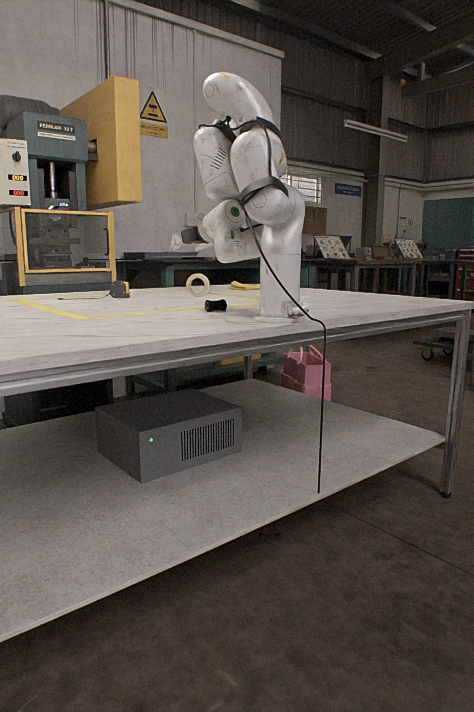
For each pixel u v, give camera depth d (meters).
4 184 1.955
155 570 1.043
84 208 2.206
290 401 2.244
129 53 2.782
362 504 1.782
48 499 1.337
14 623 0.879
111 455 1.576
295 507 1.308
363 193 9.823
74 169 2.167
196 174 3.169
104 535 1.169
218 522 1.231
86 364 0.835
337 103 9.079
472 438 2.418
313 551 1.498
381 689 1.007
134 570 1.039
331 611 1.240
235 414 1.628
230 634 1.163
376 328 1.364
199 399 1.721
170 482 1.446
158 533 1.180
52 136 2.049
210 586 1.336
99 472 1.508
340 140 9.387
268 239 1.134
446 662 1.074
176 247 1.393
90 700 0.978
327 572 1.397
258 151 1.029
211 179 1.188
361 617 1.218
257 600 1.282
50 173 2.140
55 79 2.557
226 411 1.600
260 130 1.097
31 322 1.139
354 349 4.668
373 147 9.609
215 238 1.220
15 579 1.002
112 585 0.990
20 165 1.981
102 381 2.399
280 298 1.142
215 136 1.178
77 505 1.308
